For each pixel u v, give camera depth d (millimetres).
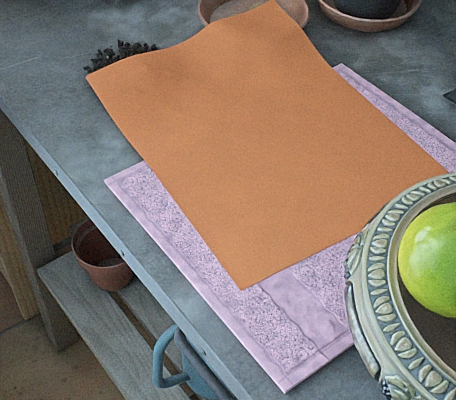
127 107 618
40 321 1450
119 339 1085
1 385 1350
